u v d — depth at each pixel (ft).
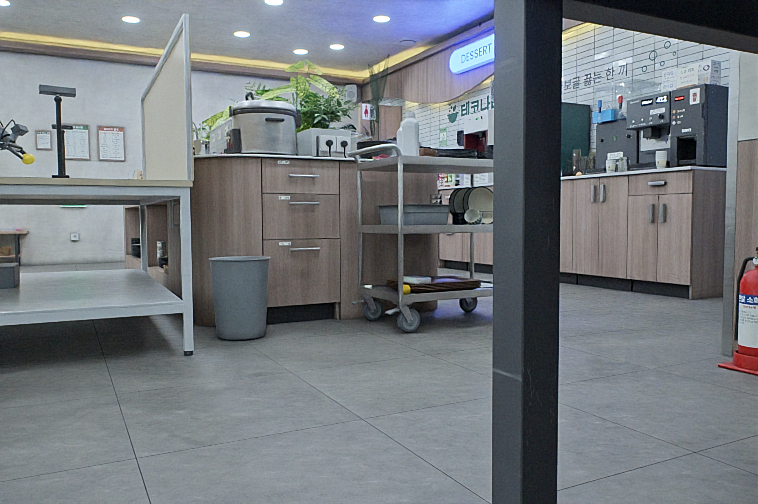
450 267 22.205
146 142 13.402
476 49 22.383
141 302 8.189
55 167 25.311
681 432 5.278
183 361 8.025
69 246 25.693
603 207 15.612
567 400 6.217
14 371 7.552
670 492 4.134
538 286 2.005
